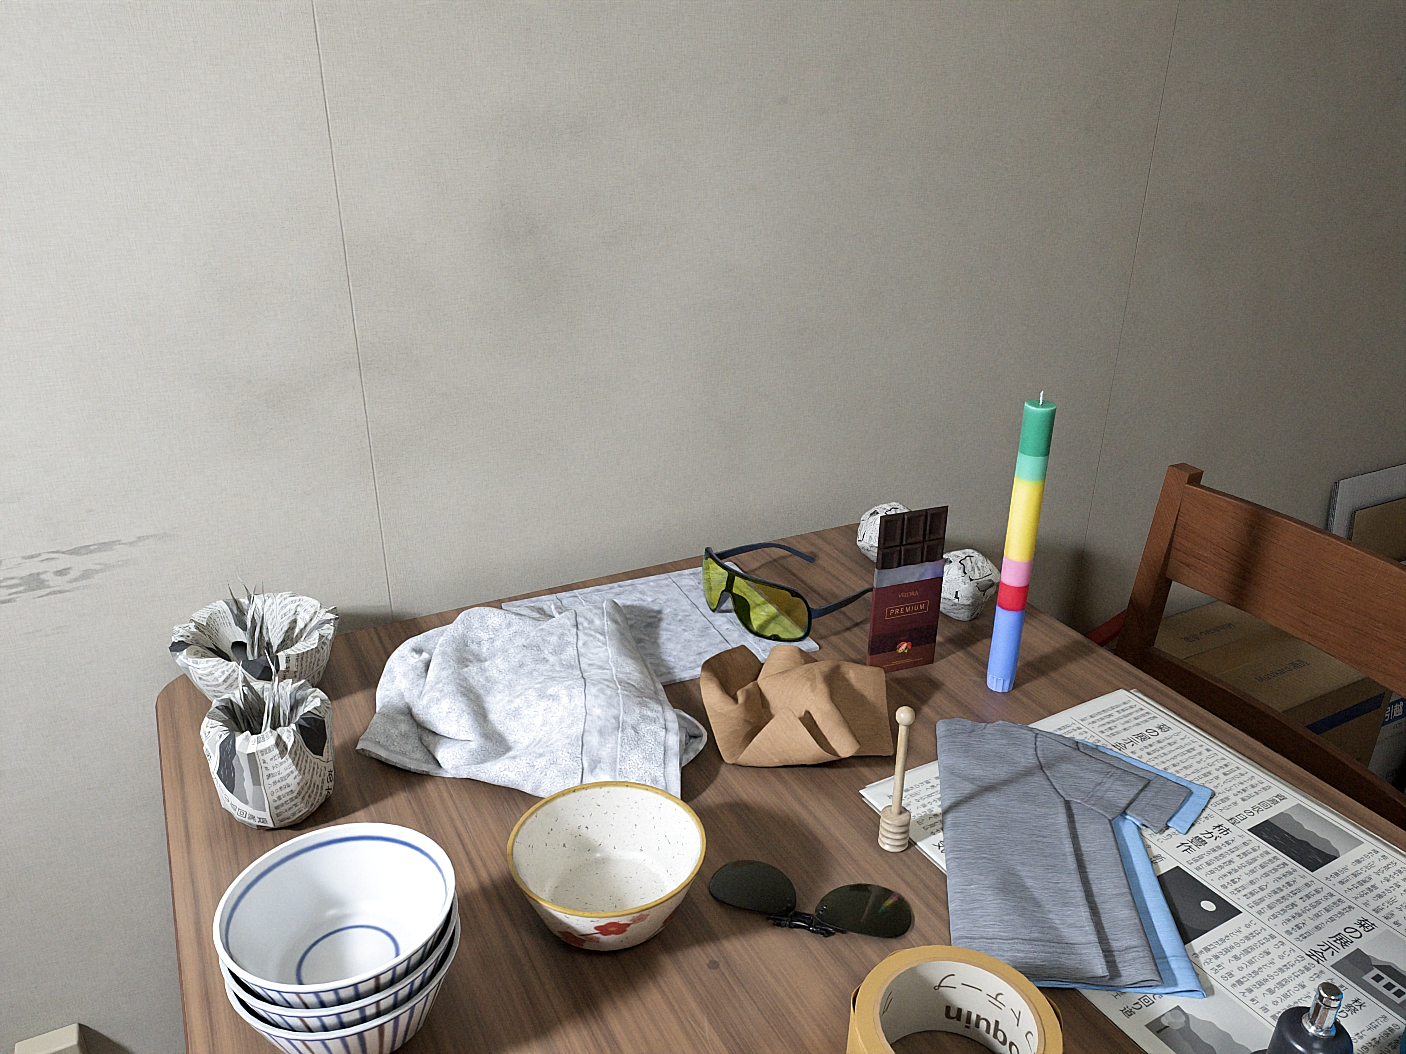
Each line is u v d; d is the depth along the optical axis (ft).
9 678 2.927
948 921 2.214
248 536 3.083
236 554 3.086
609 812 2.300
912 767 2.679
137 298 2.724
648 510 3.686
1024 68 3.717
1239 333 4.791
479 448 3.311
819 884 2.305
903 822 2.365
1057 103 3.840
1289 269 4.785
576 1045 1.931
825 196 3.542
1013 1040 1.868
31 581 2.860
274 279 2.857
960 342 4.052
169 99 2.595
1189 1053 1.924
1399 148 4.822
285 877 1.952
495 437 3.321
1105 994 2.041
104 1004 3.434
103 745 3.117
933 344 3.995
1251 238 4.590
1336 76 4.456
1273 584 3.593
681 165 3.268
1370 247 4.996
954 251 3.876
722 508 3.829
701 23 3.131
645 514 3.686
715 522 3.838
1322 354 5.137
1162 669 4.004
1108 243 4.214
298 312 2.916
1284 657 4.944
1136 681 3.051
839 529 3.963
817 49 3.331
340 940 1.947
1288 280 4.810
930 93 3.580
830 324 3.745
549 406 3.366
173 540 2.990
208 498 2.991
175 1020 3.579
